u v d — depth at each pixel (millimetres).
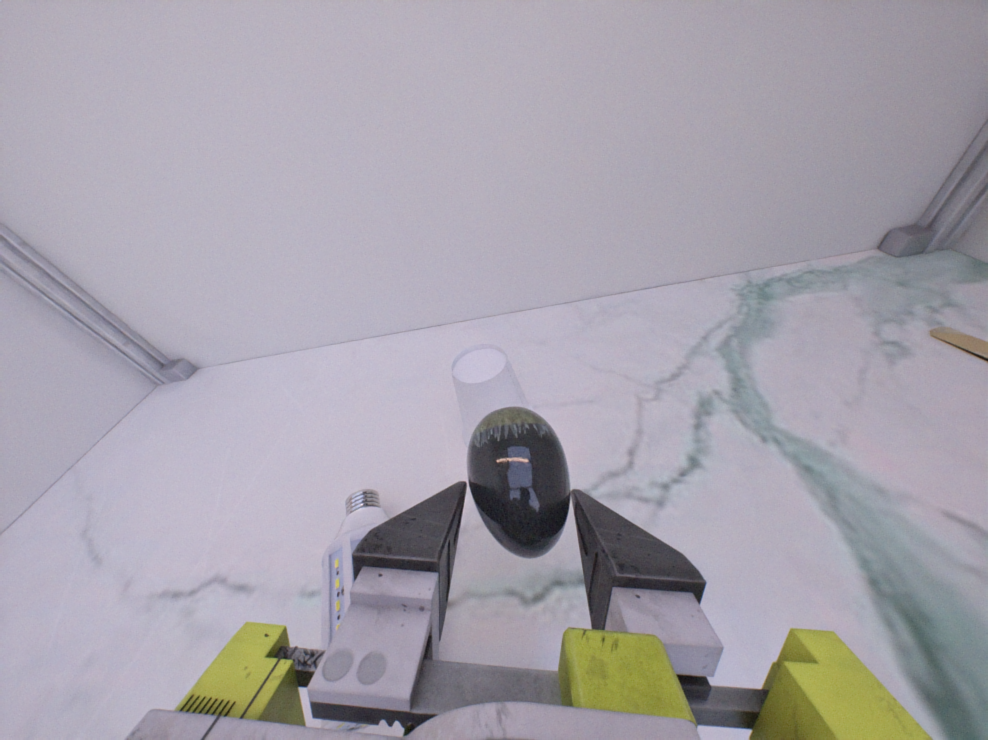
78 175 336
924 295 331
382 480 303
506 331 435
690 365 328
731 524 219
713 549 211
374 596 83
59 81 283
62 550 318
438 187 350
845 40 271
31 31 261
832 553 196
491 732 54
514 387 264
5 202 352
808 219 377
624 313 411
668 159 333
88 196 350
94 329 442
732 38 270
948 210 349
